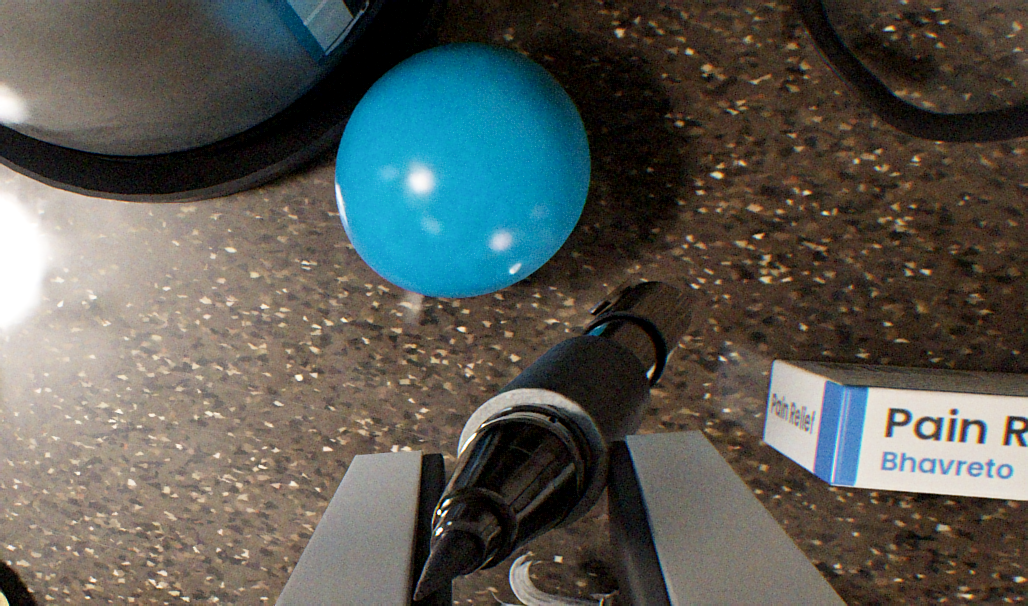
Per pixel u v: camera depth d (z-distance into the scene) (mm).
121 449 397
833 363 345
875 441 291
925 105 335
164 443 393
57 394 398
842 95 338
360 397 378
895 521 353
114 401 395
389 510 112
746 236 349
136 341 390
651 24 345
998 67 330
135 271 387
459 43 323
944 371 336
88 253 389
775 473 357
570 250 359
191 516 395
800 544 359
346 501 116
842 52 315
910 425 289
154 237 384
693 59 345
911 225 340
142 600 403
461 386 372
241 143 360
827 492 355
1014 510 346
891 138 338
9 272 395
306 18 278
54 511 405
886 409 290
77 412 398
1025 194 333
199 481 393
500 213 304
